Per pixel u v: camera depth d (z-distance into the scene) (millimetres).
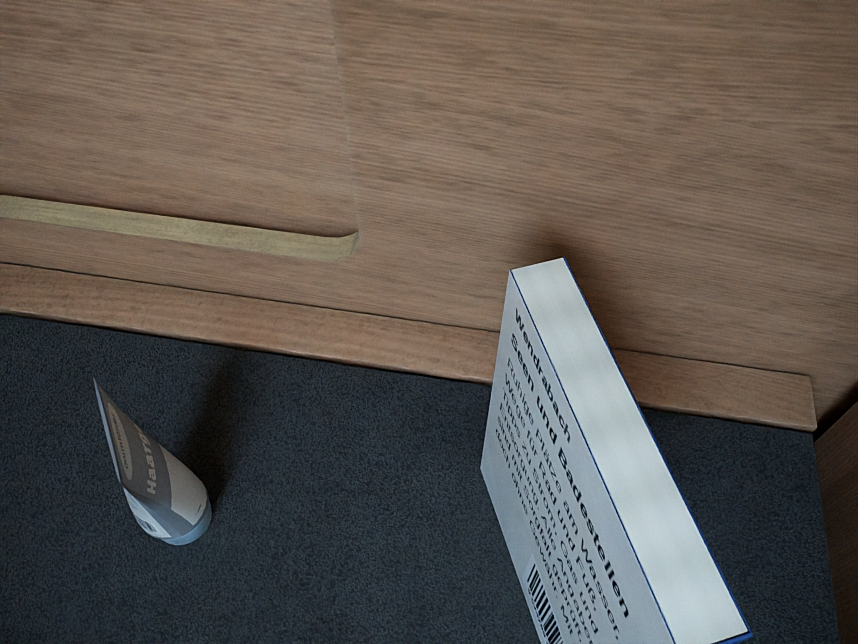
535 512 350
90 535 447
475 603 425
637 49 324
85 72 434
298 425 487
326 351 519
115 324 532
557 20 319
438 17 327
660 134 360
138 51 414
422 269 484
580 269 457
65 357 516
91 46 417
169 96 439
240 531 448
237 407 495
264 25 386
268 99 428
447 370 510
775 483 464
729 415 492
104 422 346
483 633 416
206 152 474
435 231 450
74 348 521
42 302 543
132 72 428
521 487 367
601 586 275
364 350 519
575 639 333
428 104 369
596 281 464
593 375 268
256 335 526
